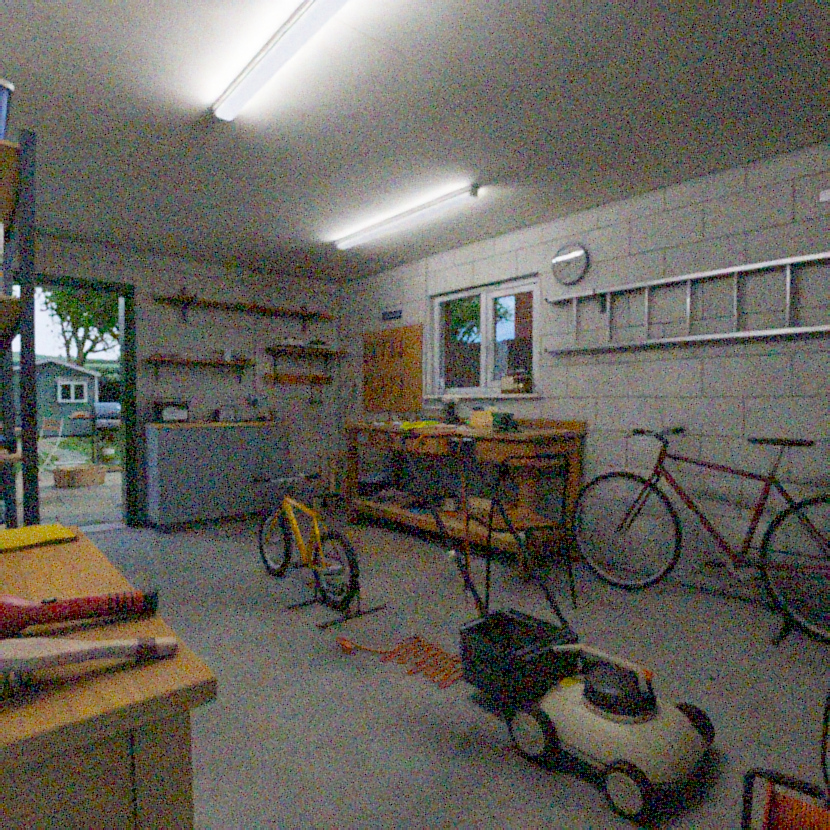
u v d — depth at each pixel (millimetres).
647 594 2979
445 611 2746
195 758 1579
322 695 1943
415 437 2142
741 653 2253
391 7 1717
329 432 5824
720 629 2501
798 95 2168
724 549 2653
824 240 2568
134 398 4506
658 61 1978
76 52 1916
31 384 1369
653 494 3259
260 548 3435
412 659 2211
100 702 391
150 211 3601
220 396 5017
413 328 4899
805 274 2634
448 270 4570
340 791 1451
